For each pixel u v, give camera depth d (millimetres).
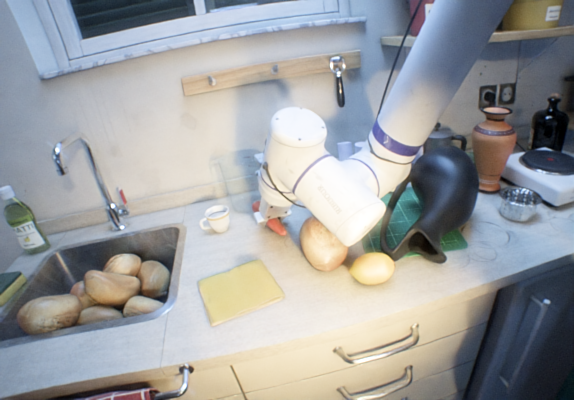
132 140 899
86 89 810
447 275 597
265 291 610
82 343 551
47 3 791
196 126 920
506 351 723
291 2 923
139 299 732
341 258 646
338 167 574
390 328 613
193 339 542
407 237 624
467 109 1061
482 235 684
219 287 643
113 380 491
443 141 868
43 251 866
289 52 879
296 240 768
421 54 468
